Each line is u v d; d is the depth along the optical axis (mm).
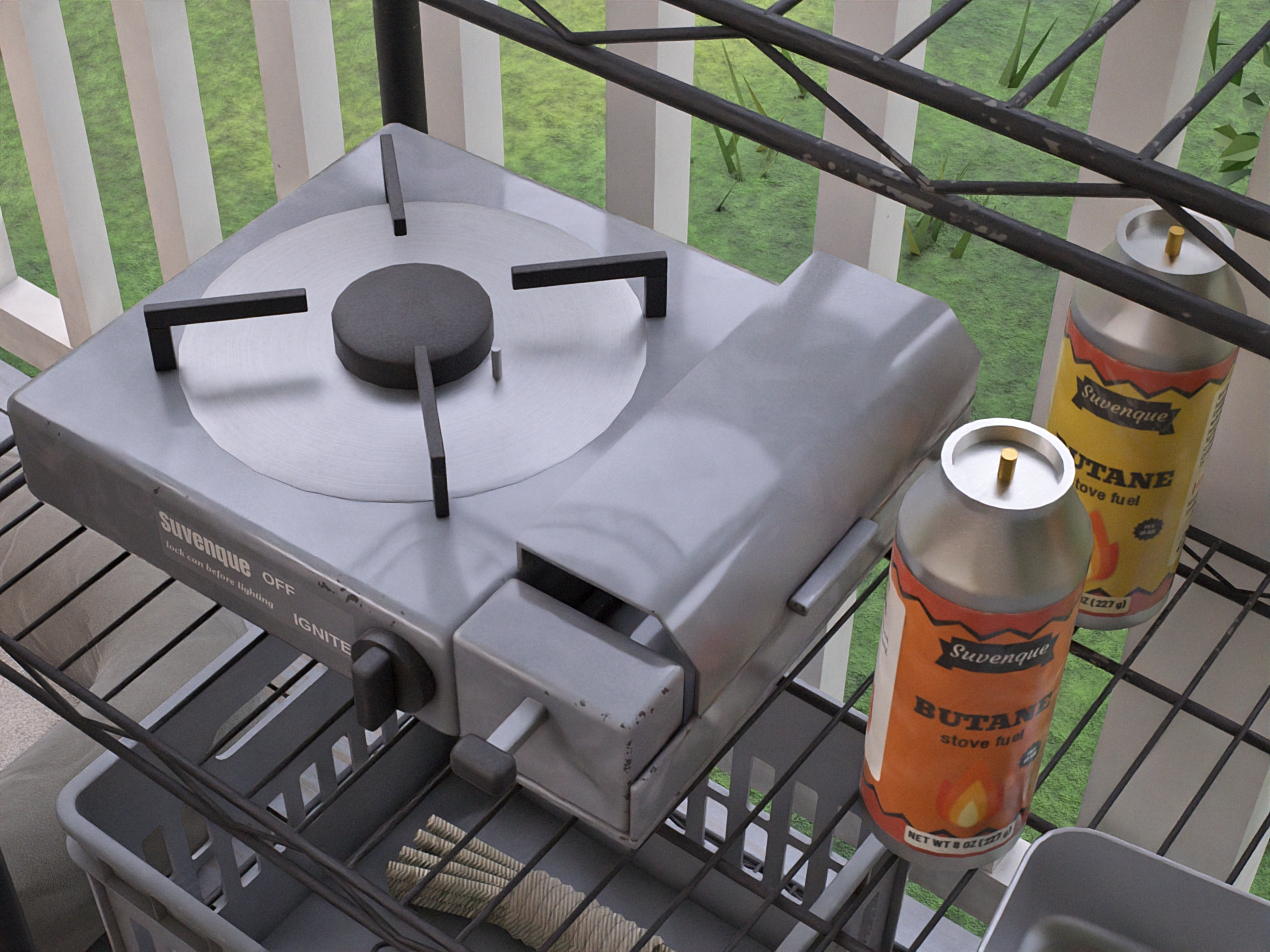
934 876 1321
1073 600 693
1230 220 366
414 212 970
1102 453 809
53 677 855
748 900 1249
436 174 996
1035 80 392
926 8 972
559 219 970
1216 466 946
